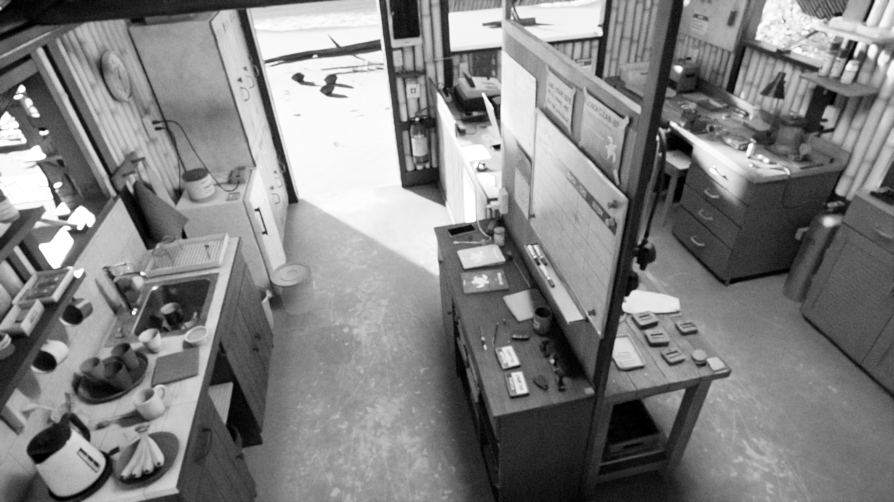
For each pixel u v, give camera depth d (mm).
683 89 4235
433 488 2478
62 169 2420
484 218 3091
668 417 2737
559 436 1963
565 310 1862
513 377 1916
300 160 5607
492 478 2375
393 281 3799
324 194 4949
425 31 4188
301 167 5462
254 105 3893
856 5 2915
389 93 4416
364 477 2541
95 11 2135
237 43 3653
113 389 1965
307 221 4554
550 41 4409
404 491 2472
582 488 2242
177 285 2508
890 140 2857
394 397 2932
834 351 3052
